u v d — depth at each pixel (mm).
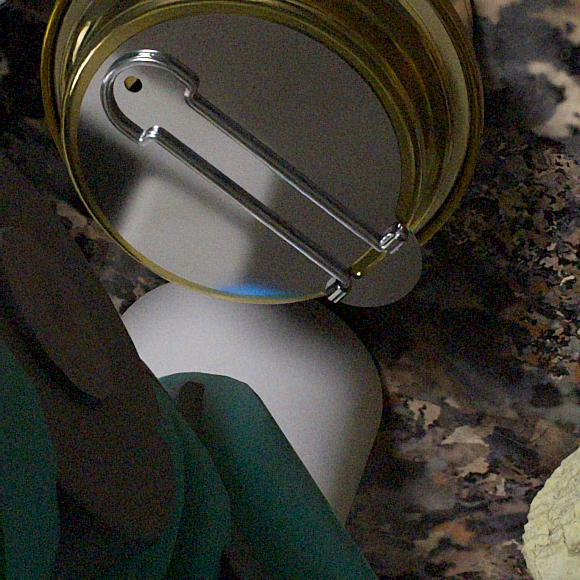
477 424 333
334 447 302
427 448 340
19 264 70
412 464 344
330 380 309
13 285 67
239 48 232
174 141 245
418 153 239
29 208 77
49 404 65
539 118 284
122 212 255
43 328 68
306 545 89
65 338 71
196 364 300
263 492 87
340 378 311
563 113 283
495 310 313
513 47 276
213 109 240
